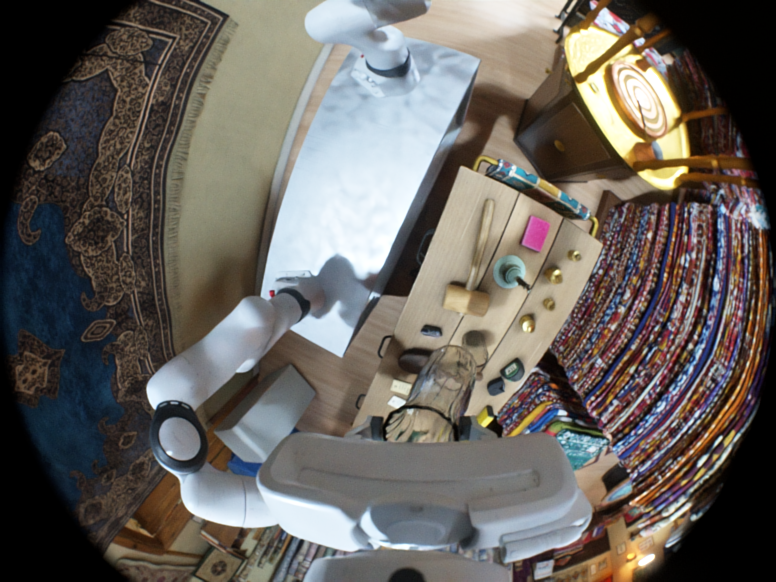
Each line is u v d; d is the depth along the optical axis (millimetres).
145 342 739
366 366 1826
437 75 496
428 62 481
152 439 173
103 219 376
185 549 761
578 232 471
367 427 175
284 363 2036
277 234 782
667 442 251
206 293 1178
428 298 624
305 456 125
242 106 802
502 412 1271
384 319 1647
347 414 2095
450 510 75
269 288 869
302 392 1888
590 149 526
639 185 882
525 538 56
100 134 208
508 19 676
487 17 714
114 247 470
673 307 426
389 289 1563
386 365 727
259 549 1661
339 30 240
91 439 295
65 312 260
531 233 495
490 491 88
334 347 893
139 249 604
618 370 667
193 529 1042
